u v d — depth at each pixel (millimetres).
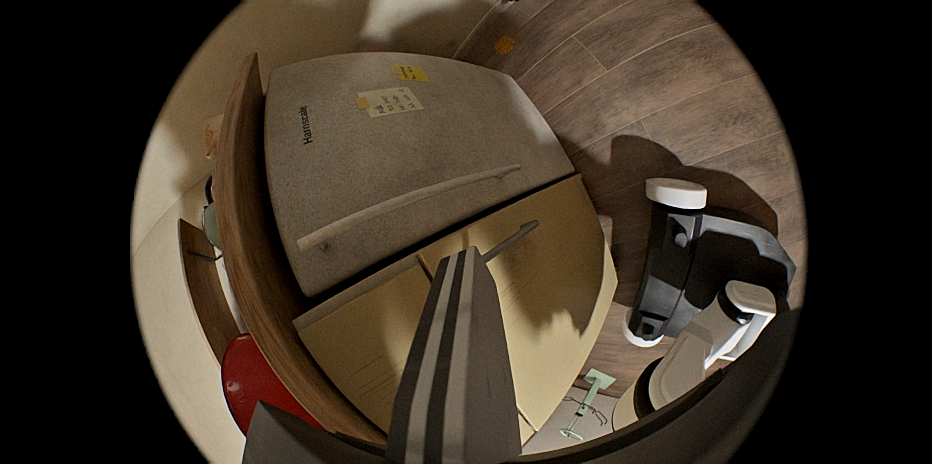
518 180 372
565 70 424
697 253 270
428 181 261
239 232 91
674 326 365
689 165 285
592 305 419
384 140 234
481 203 305
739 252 146
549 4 250
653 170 397
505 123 405
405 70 279
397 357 176
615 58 277
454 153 297
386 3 211
